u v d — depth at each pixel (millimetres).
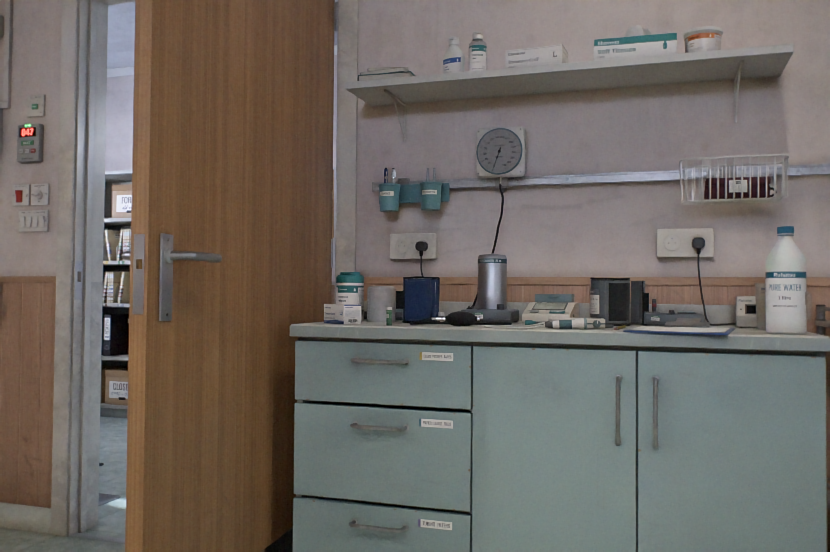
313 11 2377
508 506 1838
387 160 2512
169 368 1563
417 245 2407
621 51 2108
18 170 3002
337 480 1980
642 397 1748
